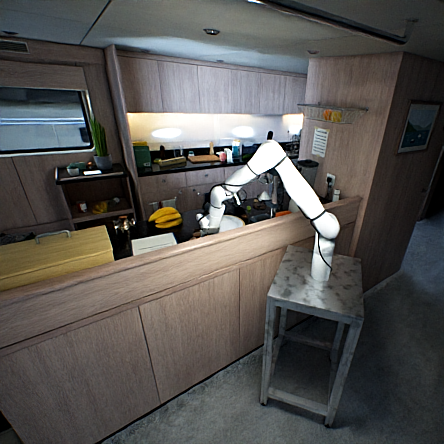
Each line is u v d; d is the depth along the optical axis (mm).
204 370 1565
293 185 1044
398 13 816
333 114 1644
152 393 1379
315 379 1686
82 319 997
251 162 1008
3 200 2393
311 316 2148
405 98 1617
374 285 2553
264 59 2261
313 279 1264
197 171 2782
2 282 854
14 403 968
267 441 1371
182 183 2735
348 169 1904
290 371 1723
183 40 1588
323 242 1188
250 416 1471
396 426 1473
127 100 2459
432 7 744
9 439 1131
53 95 3845
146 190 2544
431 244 3387
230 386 1612
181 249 1128
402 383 1699
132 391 1290
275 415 1484
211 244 1211
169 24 1188
